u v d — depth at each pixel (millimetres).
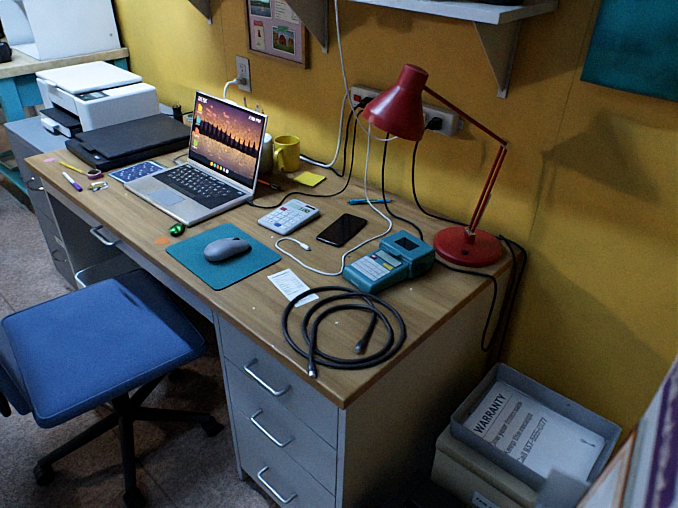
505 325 1416
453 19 1177
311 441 1094
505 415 1271
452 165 1344
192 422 1718
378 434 1109
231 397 1318
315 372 924
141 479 1545
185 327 1430
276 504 1490
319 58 1512
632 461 303
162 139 1708
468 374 1438
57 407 1200
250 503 1491
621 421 1310
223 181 1526
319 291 1128
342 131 1570
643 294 1136
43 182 1709
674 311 1104
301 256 1239
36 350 1334
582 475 1141
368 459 1127
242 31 1699
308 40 1513
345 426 965
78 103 1809
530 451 1188
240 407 1303
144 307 1487
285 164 1603
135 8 2097
